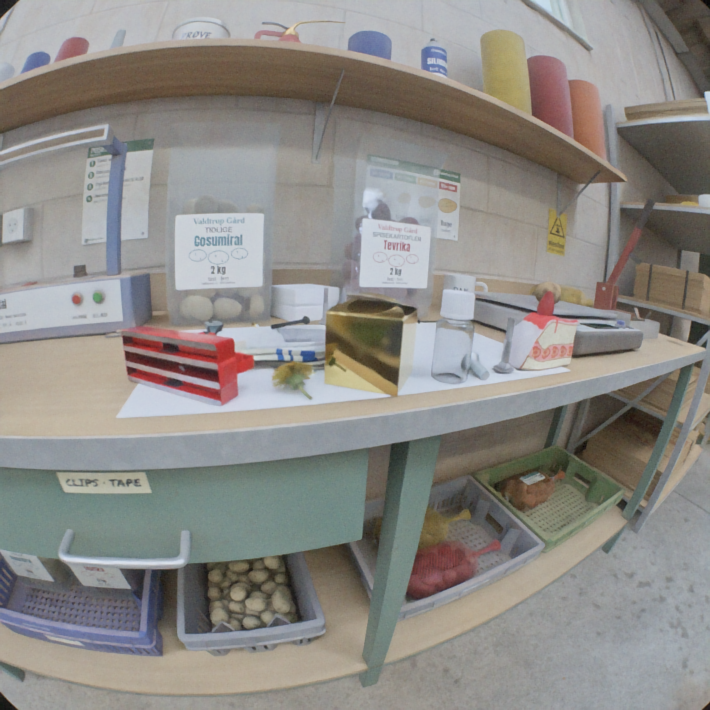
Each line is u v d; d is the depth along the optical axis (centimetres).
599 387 38.2
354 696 54.0
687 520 96.7
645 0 74.4
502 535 85.6
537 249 103.4
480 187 88.8
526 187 94.6
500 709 45.5
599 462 134.8
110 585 52.5
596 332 44.8
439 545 86.8
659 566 78.5
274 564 70.7
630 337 49.6
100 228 57.8
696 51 108.0
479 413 30.1
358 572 72.0
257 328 52.3
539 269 106.3
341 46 62.2
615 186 105.7
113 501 21.5
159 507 23.2
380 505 95.2
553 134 66.5
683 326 189.4
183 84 49.0
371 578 66.4
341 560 83.9
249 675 45.7
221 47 38.2
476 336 54.6
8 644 23.4
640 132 91.2
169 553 24.8
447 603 68.7
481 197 89.9
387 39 49.6
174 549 24.8
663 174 122.3
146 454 20.2
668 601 60.9
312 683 46.9
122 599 55.3
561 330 37.6
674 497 115.7
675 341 72.6
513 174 91.4
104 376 28.7
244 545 27.3
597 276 120.9
